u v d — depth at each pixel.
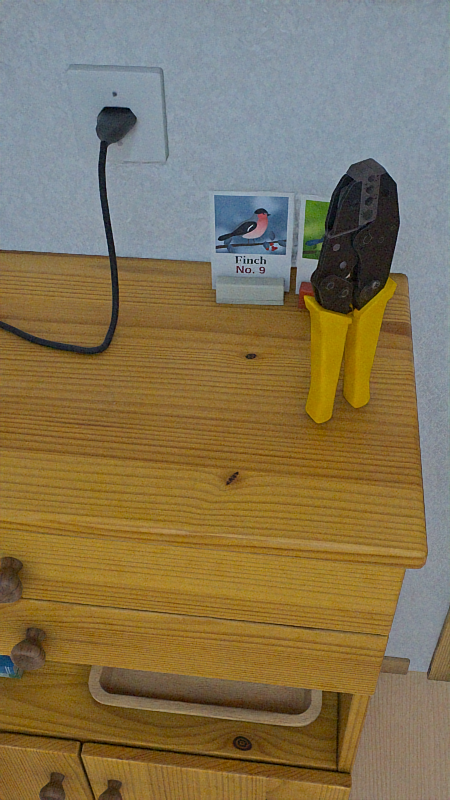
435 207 0.743
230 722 0.926
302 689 0.945
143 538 0.574
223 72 0.680
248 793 0.919
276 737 0.913
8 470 0.609
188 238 0.800
